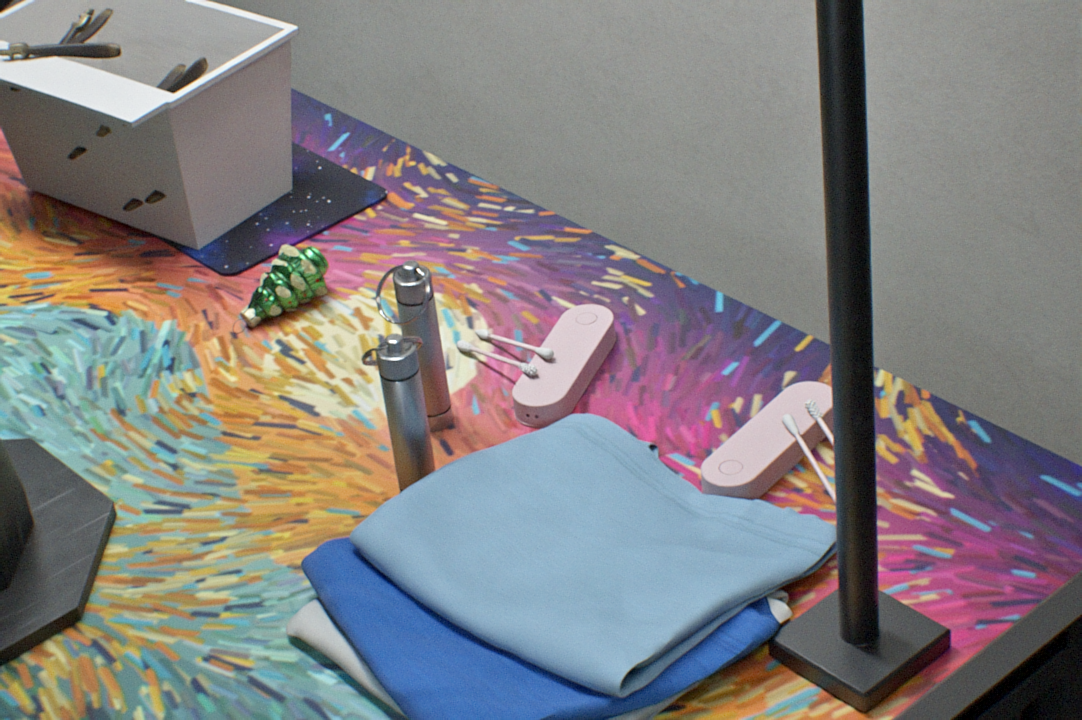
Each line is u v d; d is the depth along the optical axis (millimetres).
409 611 1048
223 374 1267
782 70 1356
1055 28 1174
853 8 831
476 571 1053
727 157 1435
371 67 1714
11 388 1277
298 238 1379
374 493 1159
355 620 1034
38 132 1420
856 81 848
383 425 1209
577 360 1215
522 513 1084
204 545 1137
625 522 1086
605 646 987
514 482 1104
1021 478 1112
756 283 1471
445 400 1192
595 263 1324
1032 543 1070
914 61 1266
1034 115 1214
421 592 1045
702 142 1447
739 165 1429
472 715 967
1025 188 1244
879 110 1307
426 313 1159
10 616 1089
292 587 1101
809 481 1129
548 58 1534
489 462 1116
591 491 1104
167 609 1097
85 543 1133
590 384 1221
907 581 1057
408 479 1132
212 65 1427
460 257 1346
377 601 1047
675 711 1000
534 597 1034
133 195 1391
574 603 1020
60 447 1223
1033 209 1247
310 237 1383
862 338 913
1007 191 1256
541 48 1535
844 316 907
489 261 1339
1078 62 1172
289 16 1773
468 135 1654
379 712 1019
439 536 1071
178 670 1058
